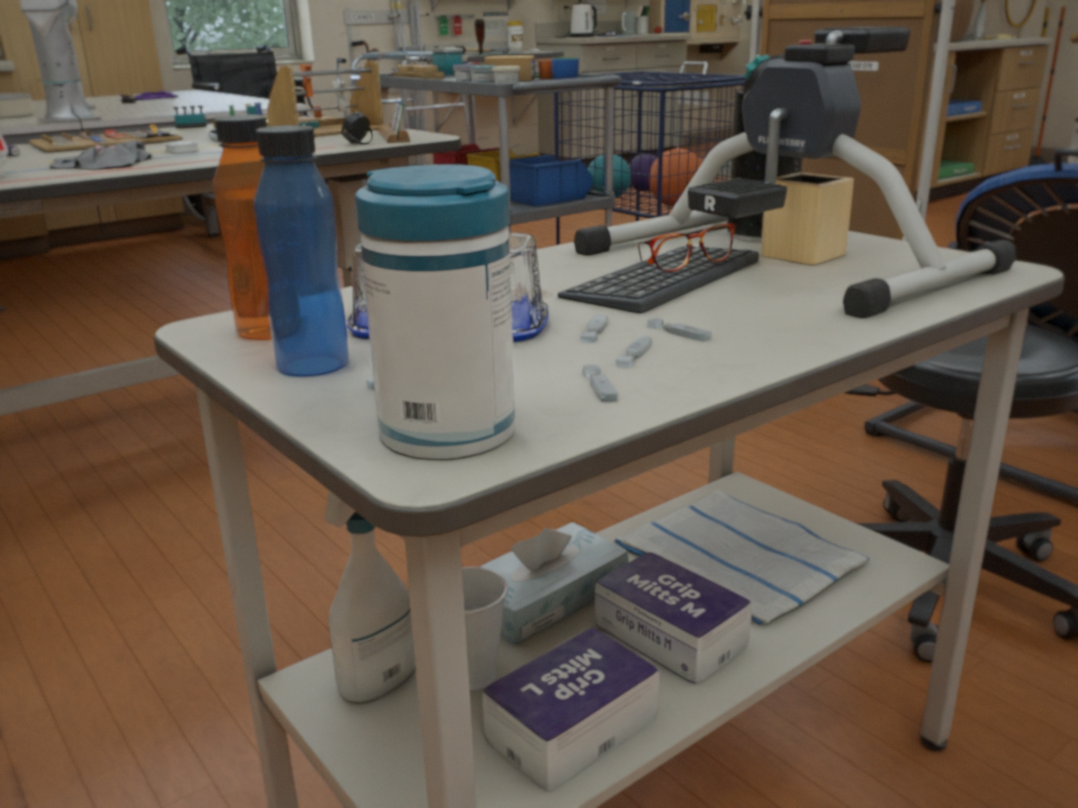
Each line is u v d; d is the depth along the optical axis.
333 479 0.687
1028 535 1.908
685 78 3.473
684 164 3.441
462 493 0.644
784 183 1.194
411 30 6.127
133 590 1.874
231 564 1.098
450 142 2.444
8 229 4.500
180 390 2.893
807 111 1.114
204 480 2.319
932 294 1.068
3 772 1.423
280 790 1.231
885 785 1.363
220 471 1.047
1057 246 2.193
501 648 1.194
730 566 1.343
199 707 1.549
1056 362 1.550
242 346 0.946
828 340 0.926
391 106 6.196
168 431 2.603
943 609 1.344
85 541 2.056
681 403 0.784
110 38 4.639
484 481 0.660
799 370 0.851
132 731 1.500
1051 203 2.097
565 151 6.798
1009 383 1.197
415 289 0.642
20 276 4.261
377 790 0.978
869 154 1.095
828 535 1.434
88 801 1.366
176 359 0.937
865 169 1.099
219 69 5.131
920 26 2.740
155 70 4.807
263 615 1.136
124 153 2.120
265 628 1.143
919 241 1.068
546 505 0.747
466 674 0.738
